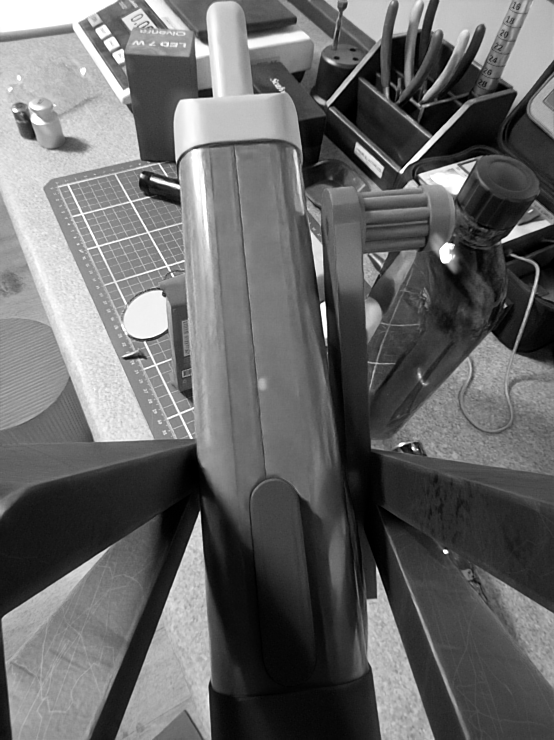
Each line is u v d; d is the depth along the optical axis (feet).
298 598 0.251
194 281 0.309
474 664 0.220
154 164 1.809
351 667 0.253
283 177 0.322
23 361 3.844
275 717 0.243
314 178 1.822
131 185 1.734
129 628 0.227
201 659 0.978
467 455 1.273
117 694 0.211
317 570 0.262
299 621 0.248
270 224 0.312
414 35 1.745
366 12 2.330
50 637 0.221
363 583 0.286
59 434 4.037
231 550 0.264
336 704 0.245
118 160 1.820
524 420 1.345
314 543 0.265
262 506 0.262
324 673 0.250
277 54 1.969
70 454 0.199
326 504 0.272
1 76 2.063
